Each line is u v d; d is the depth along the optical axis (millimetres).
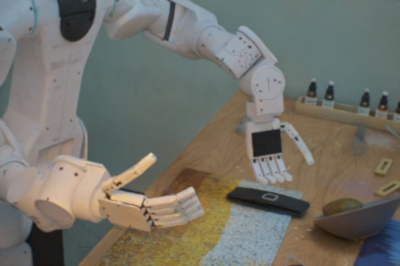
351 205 2184
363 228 2129
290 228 2223
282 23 3062
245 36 2197
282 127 2279
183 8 2394
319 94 3097
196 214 1669
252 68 2228
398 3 2944
